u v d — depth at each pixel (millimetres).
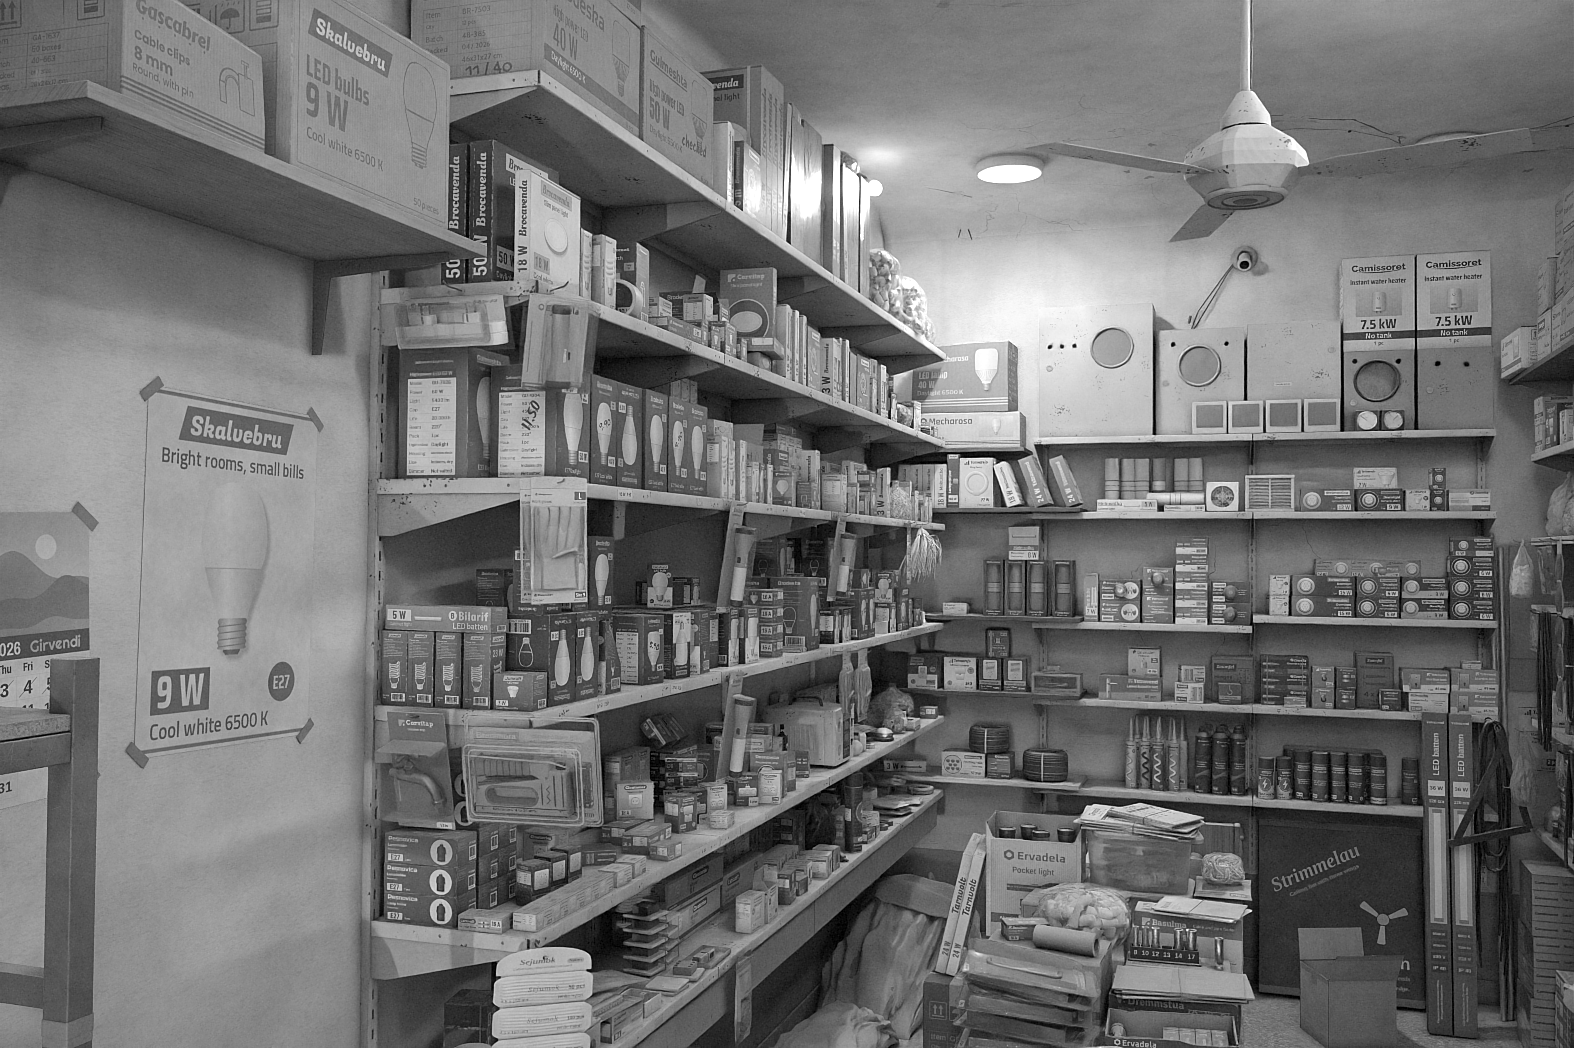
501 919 2606
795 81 4693
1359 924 5761
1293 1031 5401
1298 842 5894
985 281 6520
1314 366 5835
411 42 2290
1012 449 6173
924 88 4753
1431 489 5643
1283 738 6040
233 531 2350
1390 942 5711
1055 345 6155
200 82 1850
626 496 2982
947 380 6297
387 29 2224
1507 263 5802
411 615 2697
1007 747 6186
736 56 4462
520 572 2715
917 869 6552
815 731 4653
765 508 3863
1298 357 5857
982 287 6524
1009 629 6440
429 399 2696
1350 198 5970
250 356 2392
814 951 5587
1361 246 5989
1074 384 6124
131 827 2135
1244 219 6149
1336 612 5728
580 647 2815
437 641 2677
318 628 2569
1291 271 6079
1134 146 5405
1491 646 5723
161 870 2194
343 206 2141
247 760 2385
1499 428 5796
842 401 4618
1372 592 5677
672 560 4181
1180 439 5925
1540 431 5351
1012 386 6298
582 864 3169
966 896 3831
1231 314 6156
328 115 2082
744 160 3711
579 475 2790
